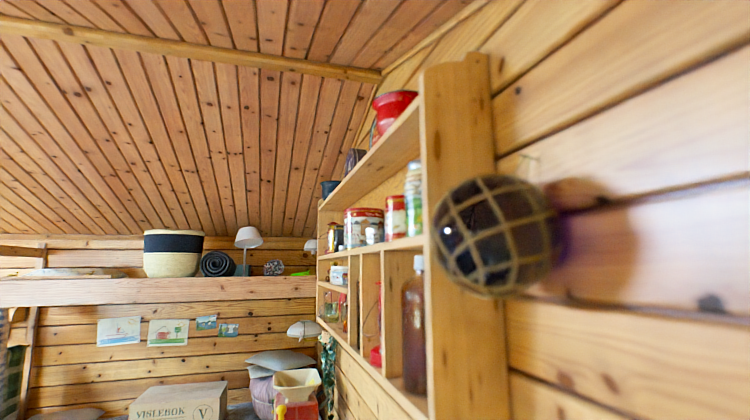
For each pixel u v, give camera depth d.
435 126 0.738
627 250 0.479
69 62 1.394
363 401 1.703
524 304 0.666
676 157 0.426
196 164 2.094
